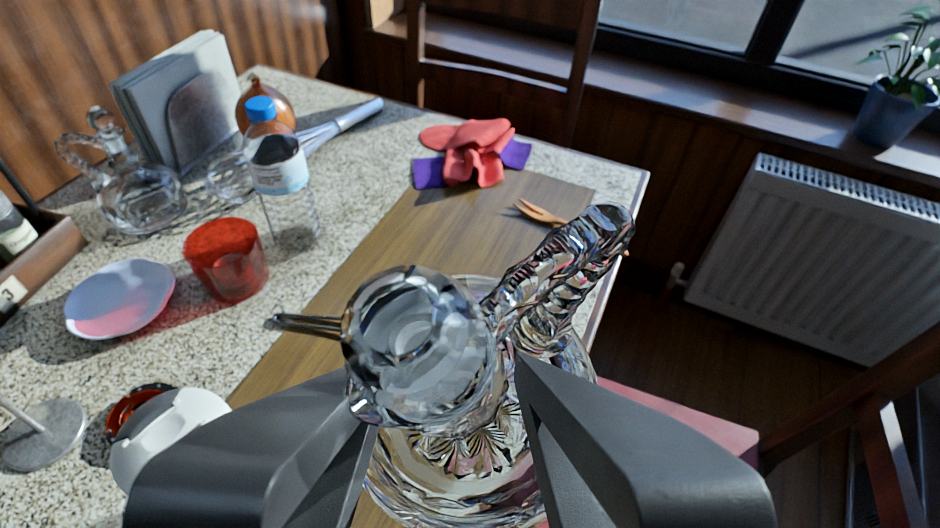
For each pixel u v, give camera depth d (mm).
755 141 1076
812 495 1106
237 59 1051
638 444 79
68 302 492
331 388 105
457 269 555
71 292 498
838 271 1062
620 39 1219
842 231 1006
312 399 98
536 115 1281
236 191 638
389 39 1300
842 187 977
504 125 713
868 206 945
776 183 998
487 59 1215
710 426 730
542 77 1179
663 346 1372
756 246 1117
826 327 1170
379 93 1471
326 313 510
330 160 687
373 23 1311
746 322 1268
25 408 431
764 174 999
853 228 987
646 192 1285
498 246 581
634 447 78
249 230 590
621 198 647
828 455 1169
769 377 1312
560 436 100
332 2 1254
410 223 603
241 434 80
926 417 944
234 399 443
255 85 634
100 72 807
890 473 499
